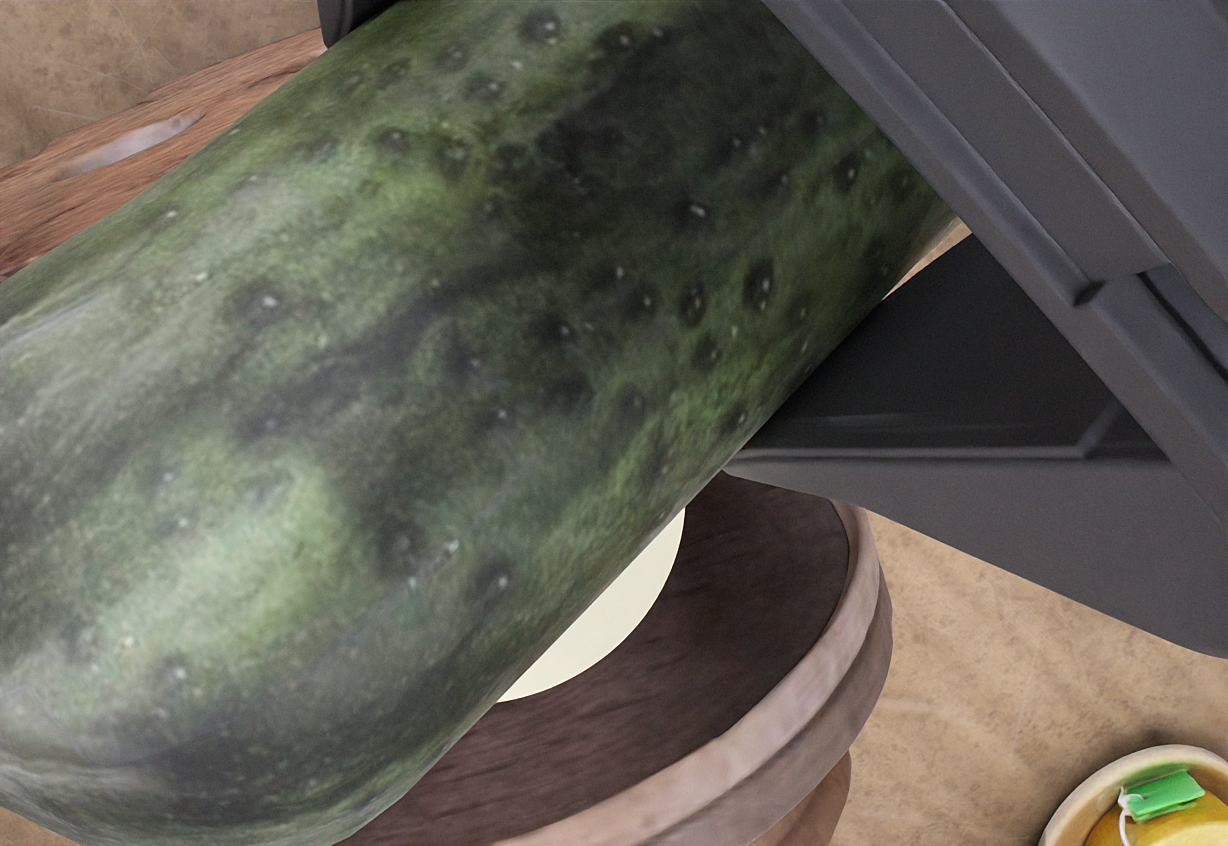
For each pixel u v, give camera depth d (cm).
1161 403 8.2
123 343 11.4
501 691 12.8
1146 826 40.6
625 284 12.8
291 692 11.1
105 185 23.7
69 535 10.8
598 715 27.0
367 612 11.4
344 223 12.2
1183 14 7.0
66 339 11.5
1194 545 9.1
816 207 14.0
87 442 11.0
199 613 10.9
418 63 13.3
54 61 34.0
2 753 11.2
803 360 14.4
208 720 10.9
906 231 15.0
